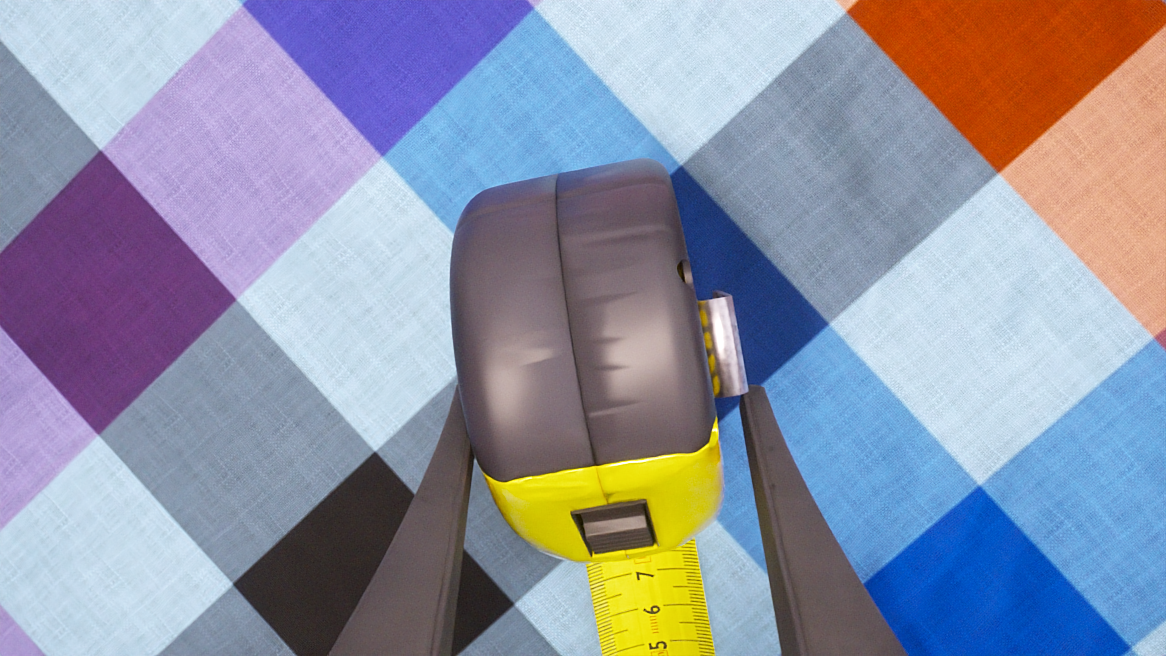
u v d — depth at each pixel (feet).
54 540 0.848
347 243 0.807
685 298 0.516
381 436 0.814
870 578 0.780
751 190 0.773
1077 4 0.741
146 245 0.825
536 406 0.515
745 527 0.788
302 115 0.805
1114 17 0.739
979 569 0.771
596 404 0.512
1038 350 0.758
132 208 0.824
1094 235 0.749
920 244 0.762
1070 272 0.752
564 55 0.781
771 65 0.766
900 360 0.768
